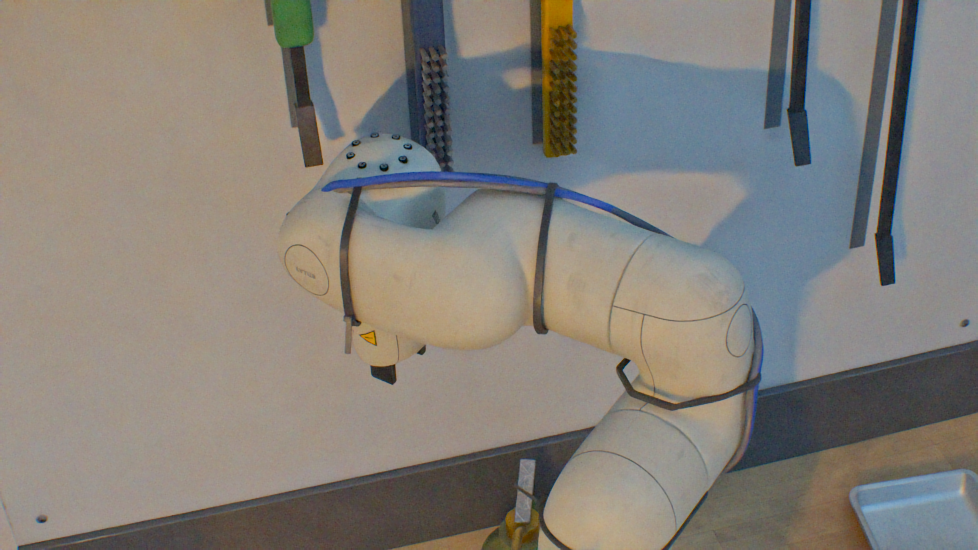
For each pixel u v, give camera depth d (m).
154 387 1.282
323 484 1.404
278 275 1.246
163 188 1.167
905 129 1.332
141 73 1.104
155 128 1.134
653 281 0.885
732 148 1.293
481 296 0.901
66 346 1.232
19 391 1.246
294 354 1.301
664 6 1.189
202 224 1.197
